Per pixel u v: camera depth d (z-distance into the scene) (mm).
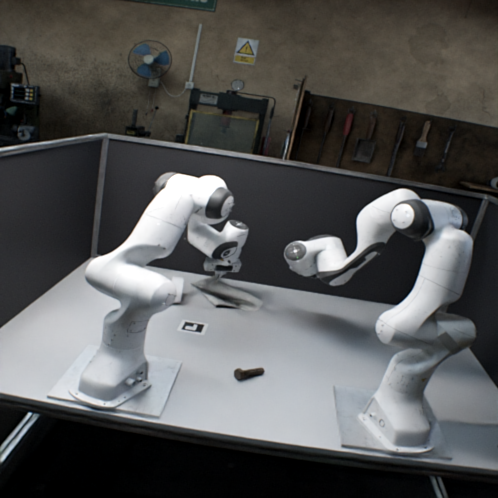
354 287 2180
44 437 1935
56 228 1739
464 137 2439
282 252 2141
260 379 1434
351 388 1433
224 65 4515
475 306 1893
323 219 2074
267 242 2128
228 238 1655
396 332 1136
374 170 2534
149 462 1904
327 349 1685
